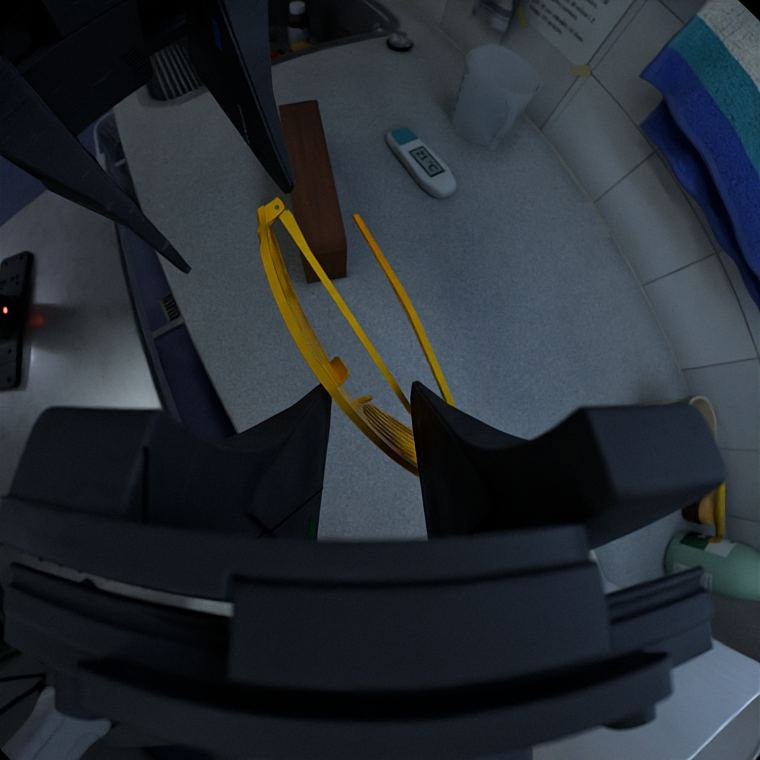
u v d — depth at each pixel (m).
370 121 0.429
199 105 0.402
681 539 0.417
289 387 0.390
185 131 0.397
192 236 0.389
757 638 0.391
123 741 0.300
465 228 0.430
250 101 0.087
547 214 0.448
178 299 0.382
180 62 0.524
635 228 0.414
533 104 0.433
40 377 0.340
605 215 0.452
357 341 0.402
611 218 0.444
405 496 0.395
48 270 0.349
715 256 0.315
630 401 0.441
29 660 0.793
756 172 0.176
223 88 0.093
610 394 0.437
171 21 0.076
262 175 0.405
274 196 0.404
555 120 0.421
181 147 0.395
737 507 0.415
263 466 0.064
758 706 0.129
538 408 0.422
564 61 0.332
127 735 0.303
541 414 0.422
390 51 0.447
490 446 0.066
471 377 0.415
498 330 0.423
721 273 0.318
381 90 0.436
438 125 0.441
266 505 0.063
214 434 1.227
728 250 0.257
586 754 0.138
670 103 0.215
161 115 0.395
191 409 1.223
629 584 0.422
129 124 0.387
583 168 0.435
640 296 0.458
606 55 0.276
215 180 0.397
